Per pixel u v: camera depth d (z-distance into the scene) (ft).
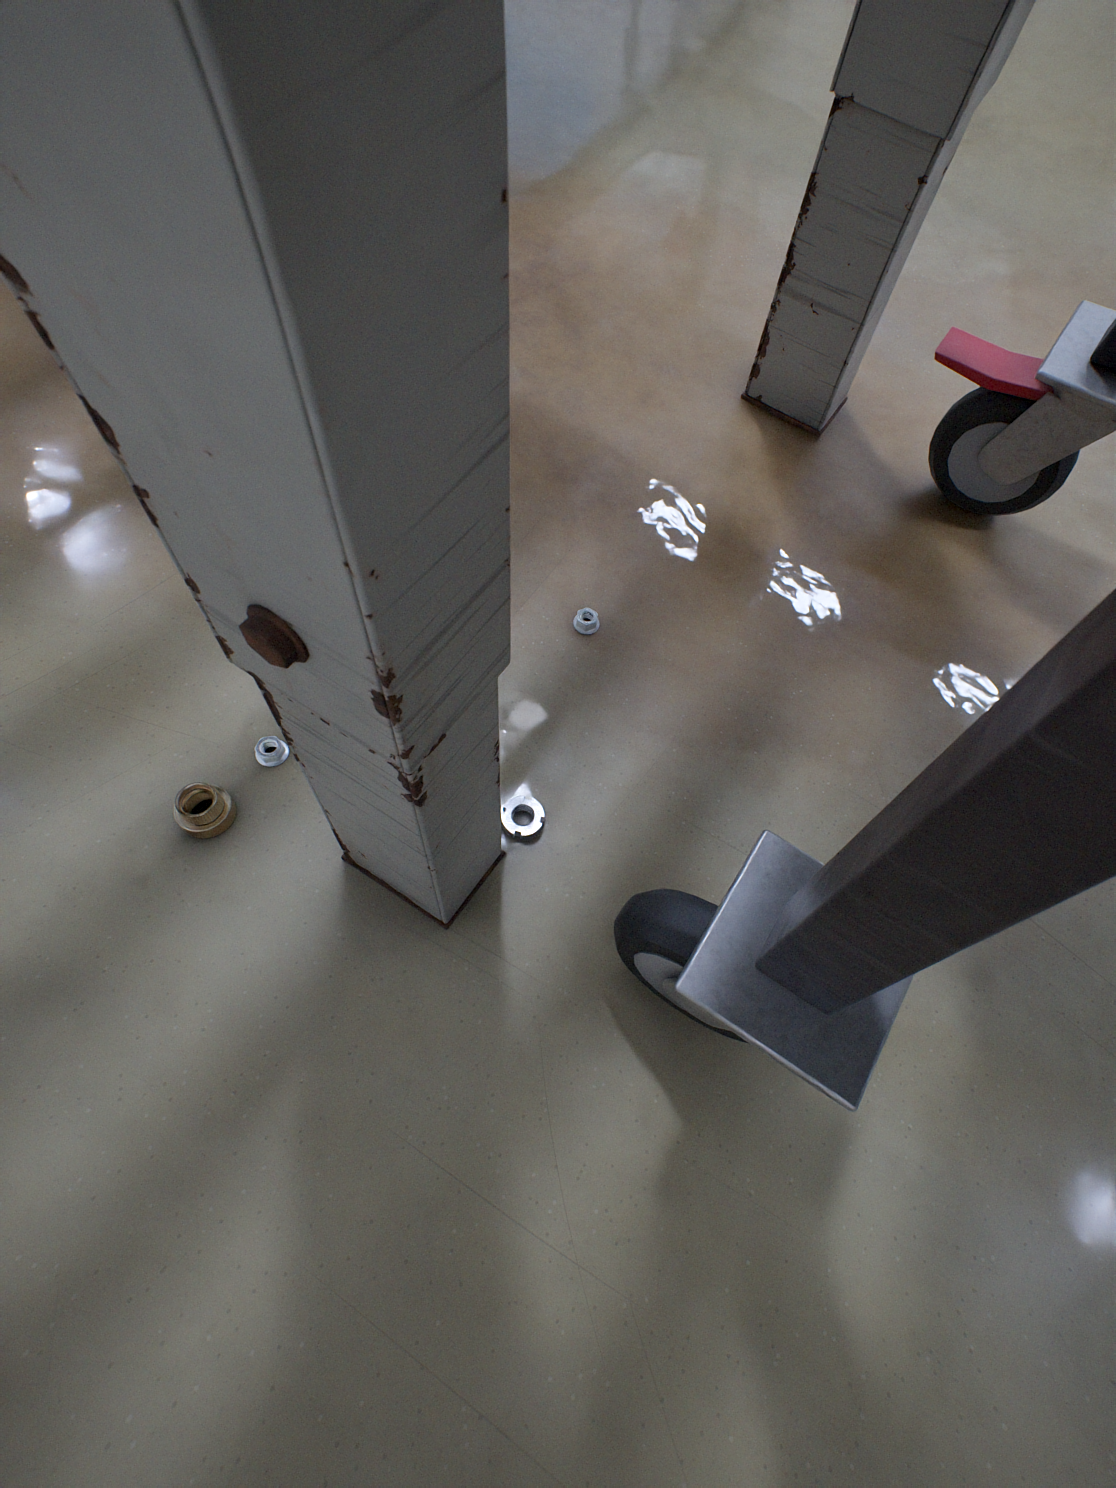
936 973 1.532
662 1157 1.339
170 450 0.610
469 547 0.720
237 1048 1.354
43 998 1.364
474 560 0.743
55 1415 1.154
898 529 2.069
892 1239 1.321
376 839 1.260
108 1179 1.258
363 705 0.796
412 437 0.562
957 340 1.876
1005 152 2.909
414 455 0.575
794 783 1.693
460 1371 1.191
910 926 0.746
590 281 2.413
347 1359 1.186
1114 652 0.441
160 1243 1.228
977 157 2.890
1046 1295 1.314
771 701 1.786
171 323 0.485
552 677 1.758
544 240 2.479
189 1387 1.165
